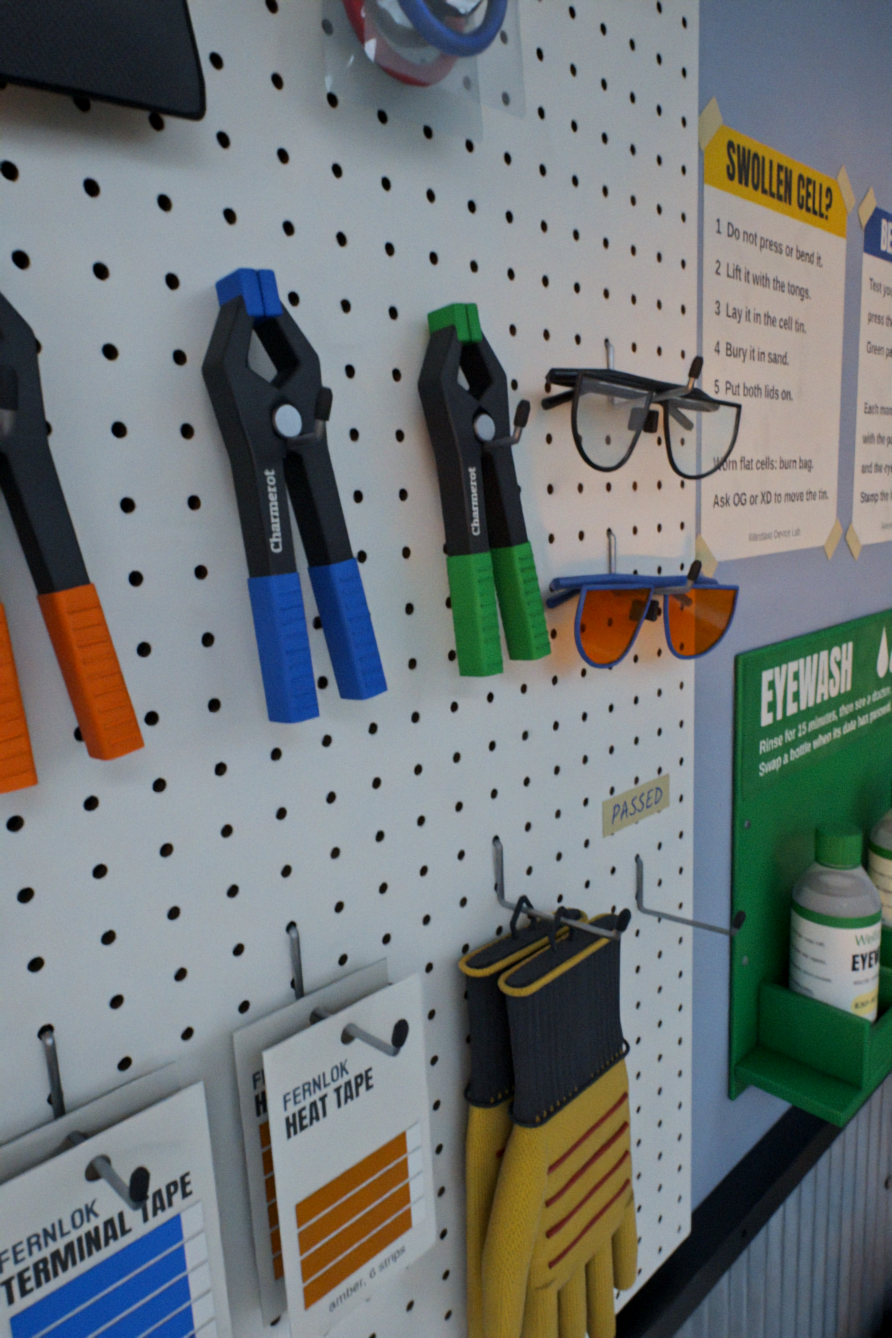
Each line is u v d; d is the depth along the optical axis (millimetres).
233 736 343
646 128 480
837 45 659
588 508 480
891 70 726
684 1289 629
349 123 350
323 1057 345
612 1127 464
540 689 469
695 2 499
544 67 422
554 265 441
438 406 370
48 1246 277
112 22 256
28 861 294
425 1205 394
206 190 312
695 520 593
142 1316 302
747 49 576
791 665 701
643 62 472
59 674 295
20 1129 302
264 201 328
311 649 364
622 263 478
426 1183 393
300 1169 342
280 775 360
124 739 275
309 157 339
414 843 417
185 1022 342
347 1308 367
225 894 348
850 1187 886
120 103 270
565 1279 448
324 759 375
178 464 316
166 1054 338
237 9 313
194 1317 317
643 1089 586
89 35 253
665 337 513
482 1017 427
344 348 360
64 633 264
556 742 483
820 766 761
